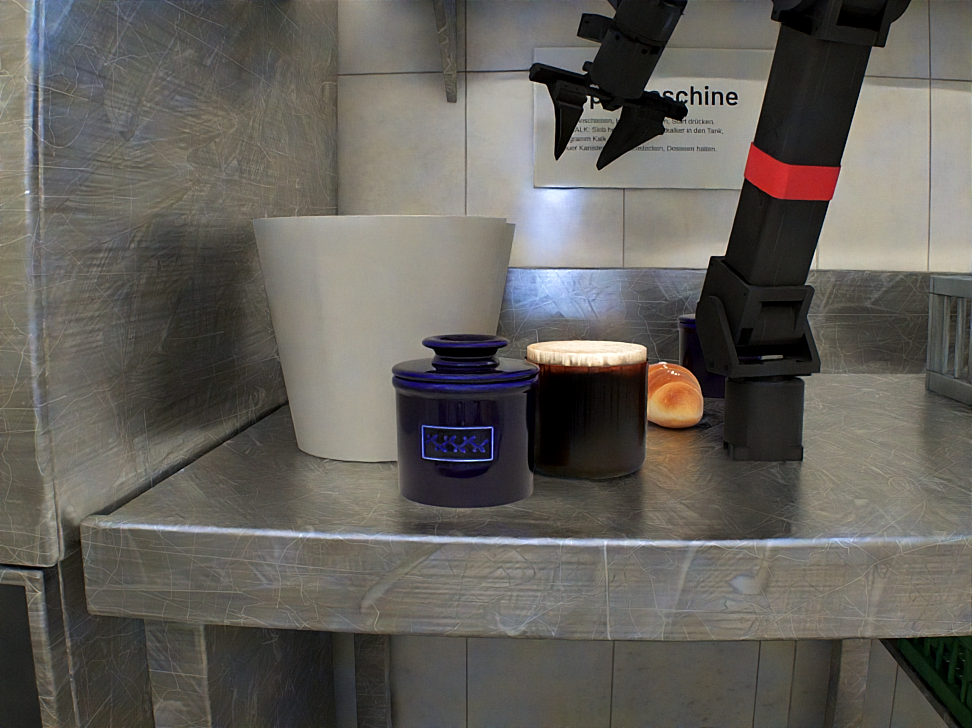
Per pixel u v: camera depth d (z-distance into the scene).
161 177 0.634
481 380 0.557
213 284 0.743
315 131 1.064
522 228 1.188
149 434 0.620
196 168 0.700
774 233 0.655
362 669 1.174
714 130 1.147
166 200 0.644
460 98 1.177
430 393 0.562
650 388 0.822
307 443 0.713
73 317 0.514
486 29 1.164
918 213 1.143
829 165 0.637
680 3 0.831
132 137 0.585
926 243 1.146
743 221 0.680
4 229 0.467
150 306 0.621
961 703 0.853
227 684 0.581
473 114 1.178
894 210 1.146
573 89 0.885
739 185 1.152
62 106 0.493
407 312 0.662
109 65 0.547
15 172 0.463
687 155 1.154
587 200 1.178
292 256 0.664
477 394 0.558
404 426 0.583
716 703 1.236
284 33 0.925
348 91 1.187
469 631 0.493
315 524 0.535
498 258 0.724
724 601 0.480
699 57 1.139
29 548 0.486
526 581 0.488
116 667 0.587
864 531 0.509
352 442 0.687
